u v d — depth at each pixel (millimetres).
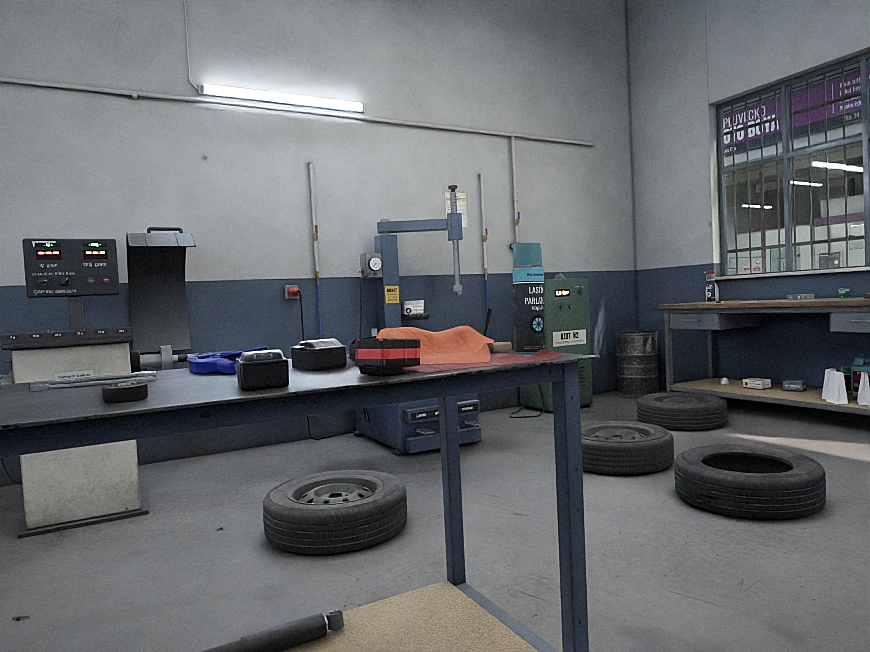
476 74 5097
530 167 5390
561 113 5555
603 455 3165
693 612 1782
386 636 1419
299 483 2707
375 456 3827
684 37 5366
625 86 5947
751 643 1609
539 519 2600
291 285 4309
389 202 4724
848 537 2245
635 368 5430
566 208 5601
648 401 4277
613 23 5856
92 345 2818
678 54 5434
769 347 4862
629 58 5937
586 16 5686
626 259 5989
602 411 4925
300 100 4311
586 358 1182
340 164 4523
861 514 2460
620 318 5961
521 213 5349
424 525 2598
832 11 4268
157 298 3890
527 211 5381
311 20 4395
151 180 3898
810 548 2170
